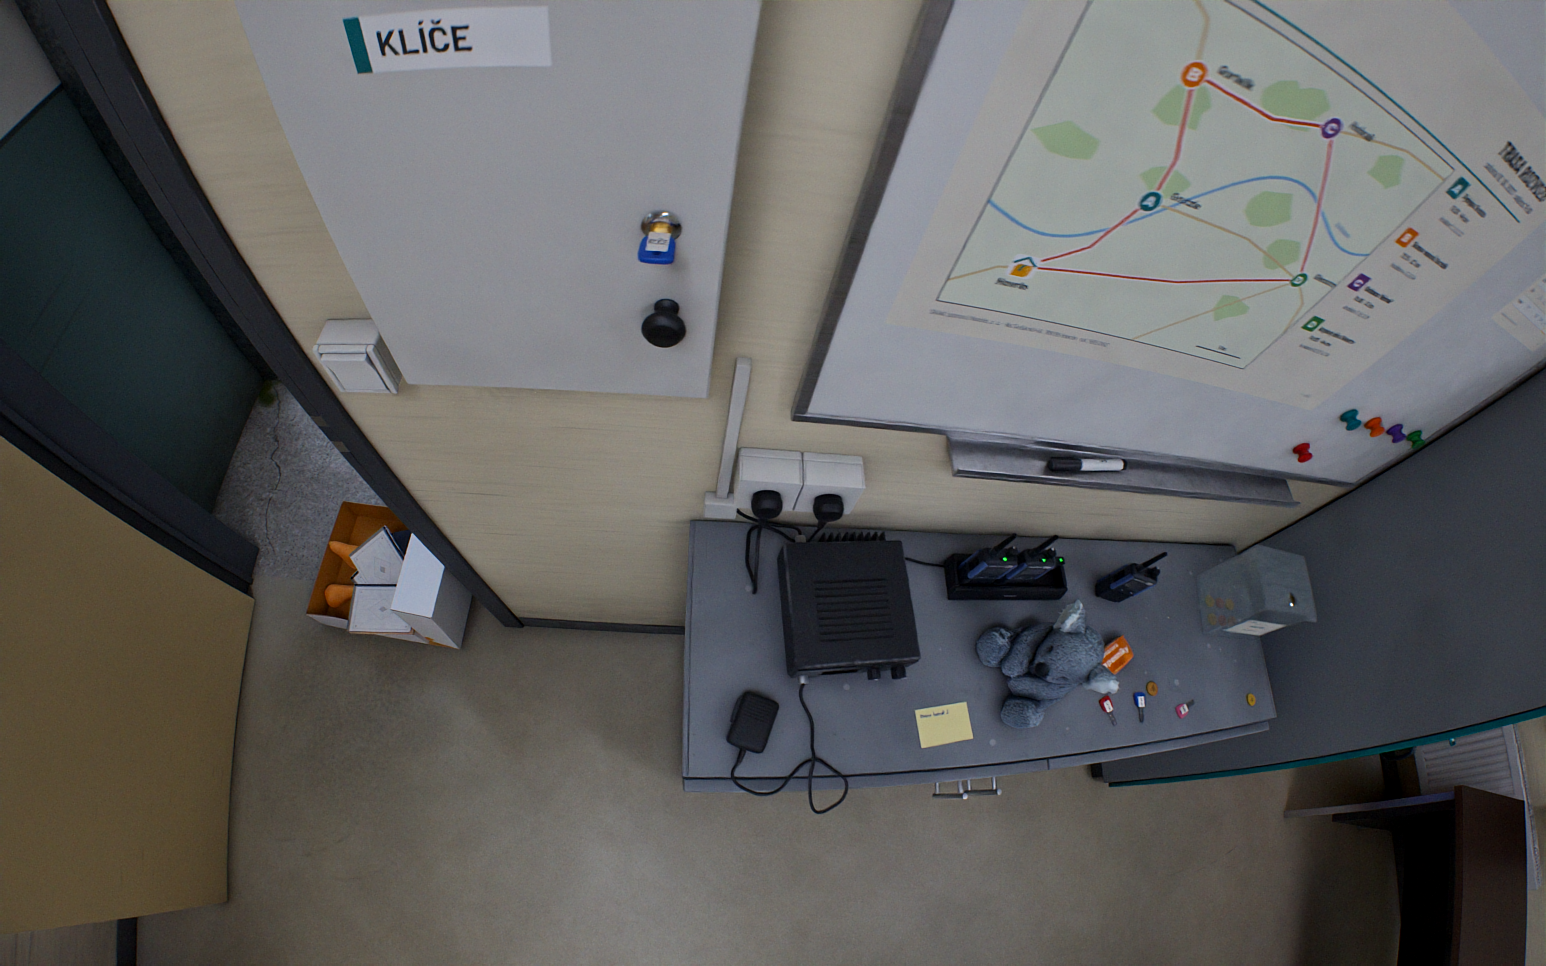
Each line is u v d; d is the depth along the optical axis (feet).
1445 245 1.288
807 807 4.986
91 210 2.656
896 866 4.880
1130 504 3.208
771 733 2.745
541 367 1.639
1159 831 5.415
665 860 4.556
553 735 4.817
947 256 1.573
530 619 4.965
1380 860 5.639
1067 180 1.320
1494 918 3.013
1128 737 3.068
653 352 1.618
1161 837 5.388
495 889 4.135
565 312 1.447
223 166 1.051
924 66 1.060
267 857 3.683
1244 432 2.420
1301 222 1.338
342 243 1.134
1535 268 1.258
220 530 4.196
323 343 1.591
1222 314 1.728
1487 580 2.120
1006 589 3.195
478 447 2.443
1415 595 2.577
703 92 0.946
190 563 3.659
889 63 1.099
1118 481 2.594
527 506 2.989
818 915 4.576
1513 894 3.155
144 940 2.903
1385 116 0.972
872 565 2.956
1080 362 1.998
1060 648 2.652
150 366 3.723
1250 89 1.012
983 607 3.251
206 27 0.728
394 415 2.173
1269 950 4.927
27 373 1.991
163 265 3.653
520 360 1.602
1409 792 5.755
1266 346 1.860
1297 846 5.567
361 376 1.720
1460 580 2.289
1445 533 2.406
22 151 1.847
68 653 2.271
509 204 1.126
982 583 3.161
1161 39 0.949
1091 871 5.122
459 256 1.235
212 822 3.458
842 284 1.656
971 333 1.868
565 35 0.813
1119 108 1.120
